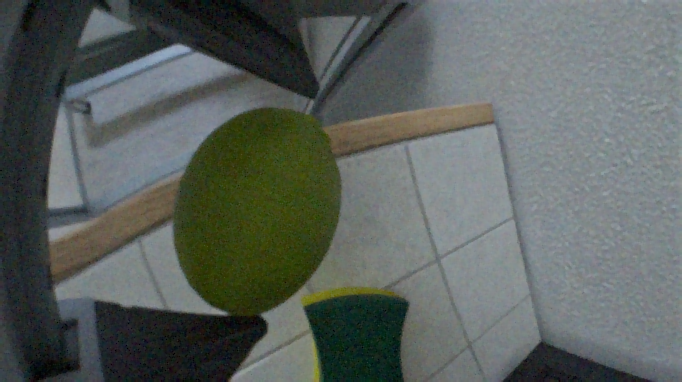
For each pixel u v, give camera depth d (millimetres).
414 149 200
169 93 311
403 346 195
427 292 214
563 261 289
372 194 175
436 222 220
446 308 230
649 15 161
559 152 247
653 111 186
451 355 233
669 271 220
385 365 155
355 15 198
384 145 182
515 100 256
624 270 247
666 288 226
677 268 214
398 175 190
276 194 52
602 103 207
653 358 260
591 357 317
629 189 219
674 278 219
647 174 205
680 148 183
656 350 254
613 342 286
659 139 190
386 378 155
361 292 156
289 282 60
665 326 239
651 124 190
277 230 53
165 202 63
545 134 249
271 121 55
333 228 78
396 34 339
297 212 58
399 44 341
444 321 228
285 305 126
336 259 155
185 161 353
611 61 190
